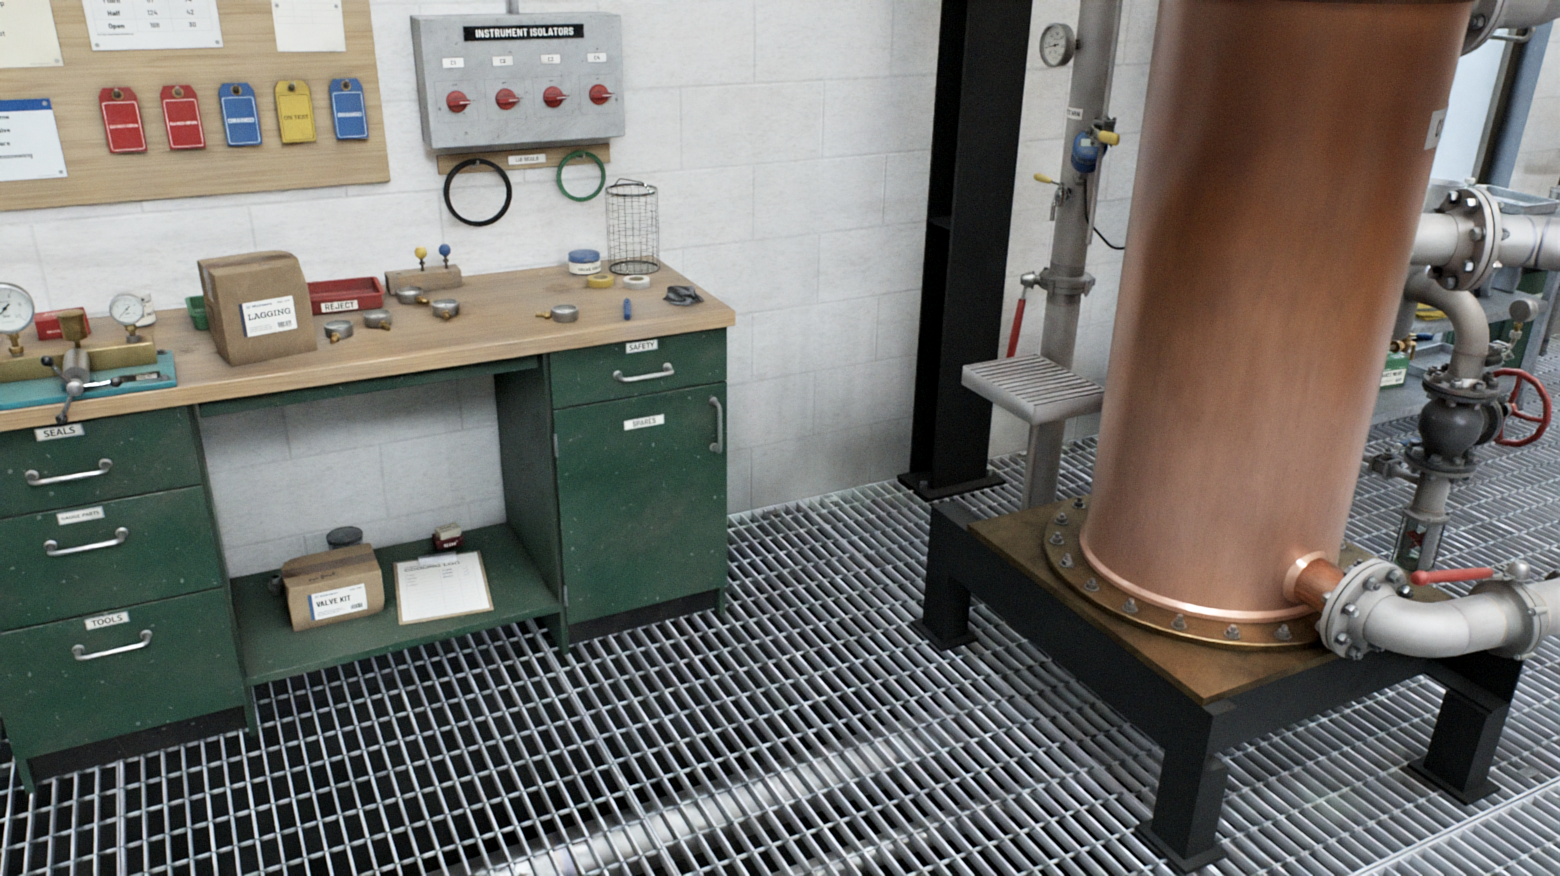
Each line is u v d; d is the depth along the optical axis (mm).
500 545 3336
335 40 2808
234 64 2732
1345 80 2117
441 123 2897
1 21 2506
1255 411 2386
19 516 2382
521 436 3121
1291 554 2522
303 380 2511
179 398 2411
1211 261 2320
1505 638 2382
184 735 2774
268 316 2520
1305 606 2600
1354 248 2247
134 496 2469
